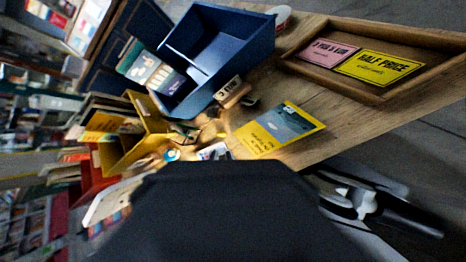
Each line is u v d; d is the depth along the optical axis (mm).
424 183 585
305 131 239
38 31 3278
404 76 200
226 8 303
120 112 442
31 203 3905
